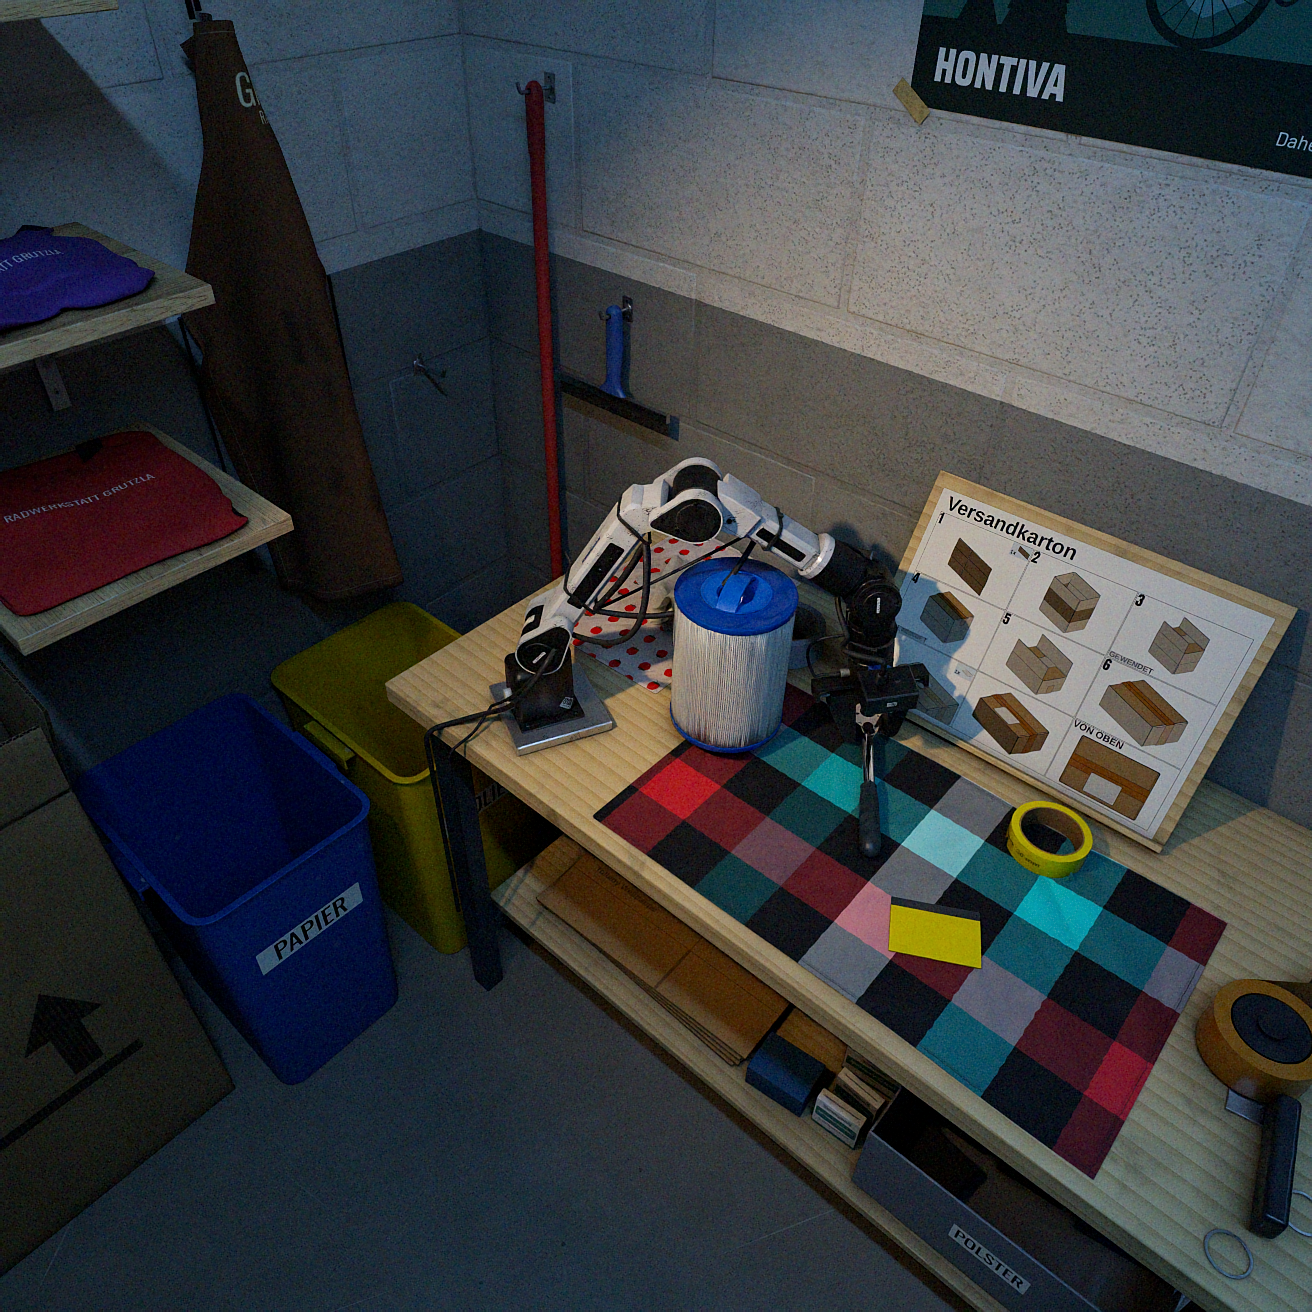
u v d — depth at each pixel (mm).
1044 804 1212
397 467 1848
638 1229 1598
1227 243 991
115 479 1261
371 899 1667
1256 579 1132
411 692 1404
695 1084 1785
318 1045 1756
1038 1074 981
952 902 1137
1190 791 1169
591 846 1221
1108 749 1219
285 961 1567
